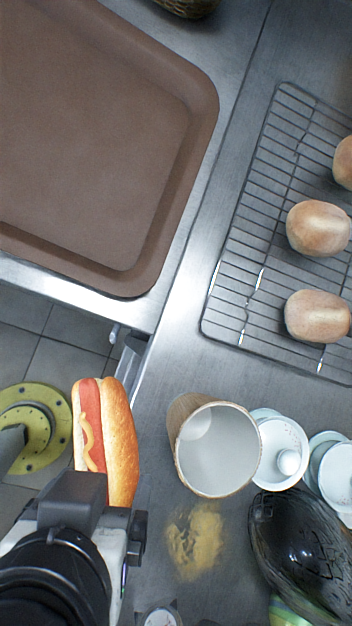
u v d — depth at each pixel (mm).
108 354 1248
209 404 300
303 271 454
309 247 396
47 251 353
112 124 390
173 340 406
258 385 434
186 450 377
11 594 125
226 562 418
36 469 1135
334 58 470
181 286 410
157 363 401
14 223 361
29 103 368
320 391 457
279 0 450
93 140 384
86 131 382
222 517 418
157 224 391
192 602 406
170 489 402
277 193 422
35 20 371
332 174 468
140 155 397
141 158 397
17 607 116
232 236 429
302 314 383
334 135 469
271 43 446
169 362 404
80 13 369
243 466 323
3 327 1160
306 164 458
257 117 440
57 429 1154
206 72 423
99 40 382
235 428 354
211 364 418
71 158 377
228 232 404
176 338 407
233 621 418
